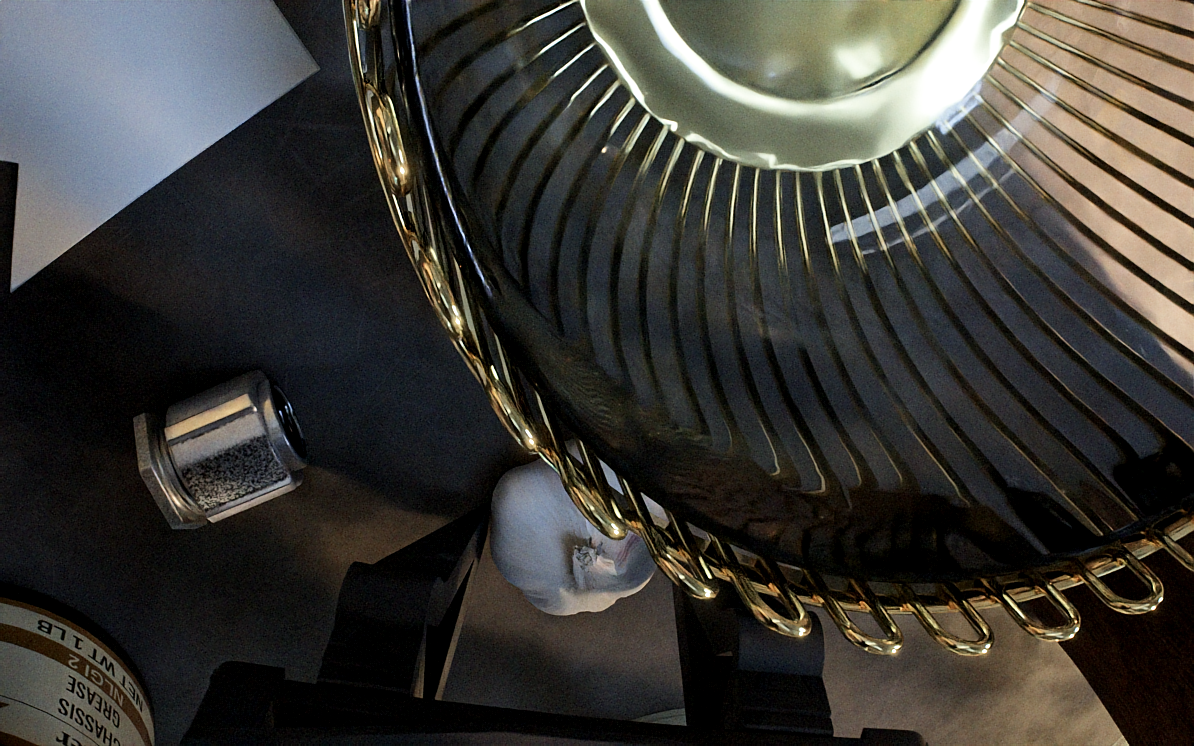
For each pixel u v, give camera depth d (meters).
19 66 0.227
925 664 0.392
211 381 0.274
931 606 0.198
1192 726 0.284
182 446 0.251
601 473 0.169
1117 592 0.328
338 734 0.187
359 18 0.116
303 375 0.280
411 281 0.276
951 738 0.418
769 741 0.209
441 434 0.298
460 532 0.275
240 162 0.252
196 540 0.293
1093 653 0.339
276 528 0.298
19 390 0.262
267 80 0.244
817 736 0.213
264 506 0.294
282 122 0.251
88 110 0.236
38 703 0.250
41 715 0.247
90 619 0.296
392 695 0.208
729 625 0.236
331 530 0.303
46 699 0.253
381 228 0.268
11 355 0.257
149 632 0.303
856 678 0.385
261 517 0.295
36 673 0.259
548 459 0.161
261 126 0.250
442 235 0.166
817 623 0.232
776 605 0.253
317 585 0.310
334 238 0.266
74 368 0.263
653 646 0.352
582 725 0.207
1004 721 0.423
